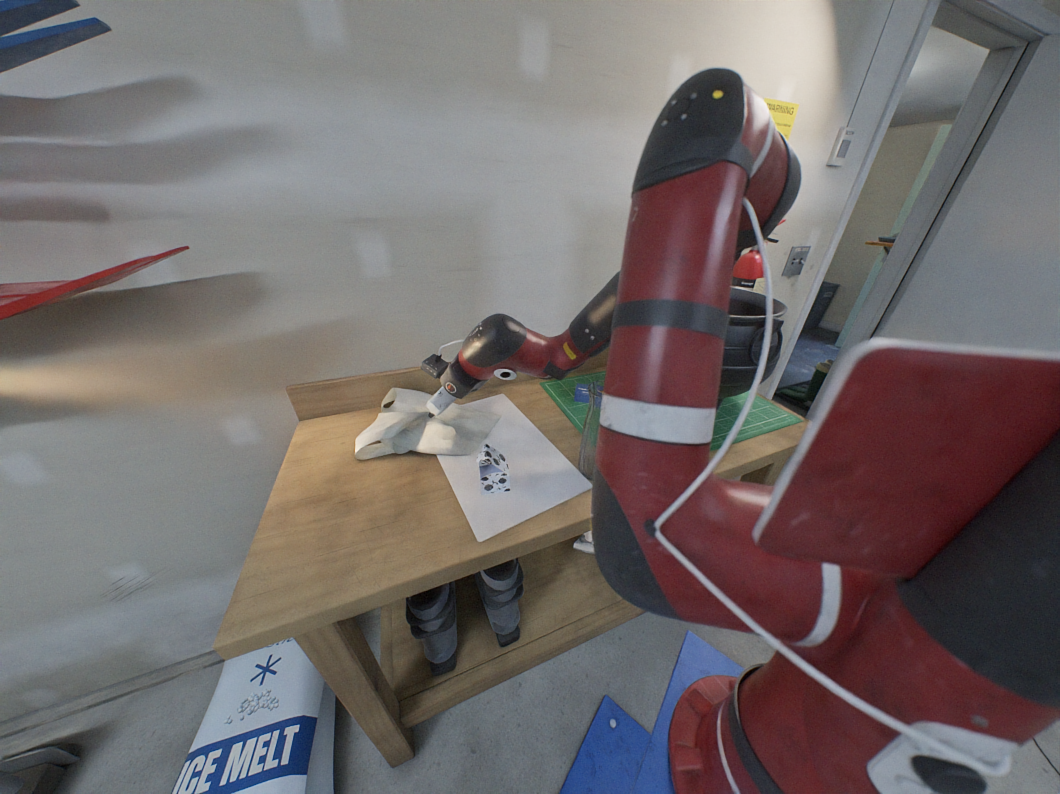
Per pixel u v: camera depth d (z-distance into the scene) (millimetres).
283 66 581
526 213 853
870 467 180
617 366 304
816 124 1057
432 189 752
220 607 1066
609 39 743
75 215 570
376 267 783
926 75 2067
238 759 784
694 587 269
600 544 315
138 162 569
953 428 161
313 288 755
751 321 712
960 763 198
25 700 959
